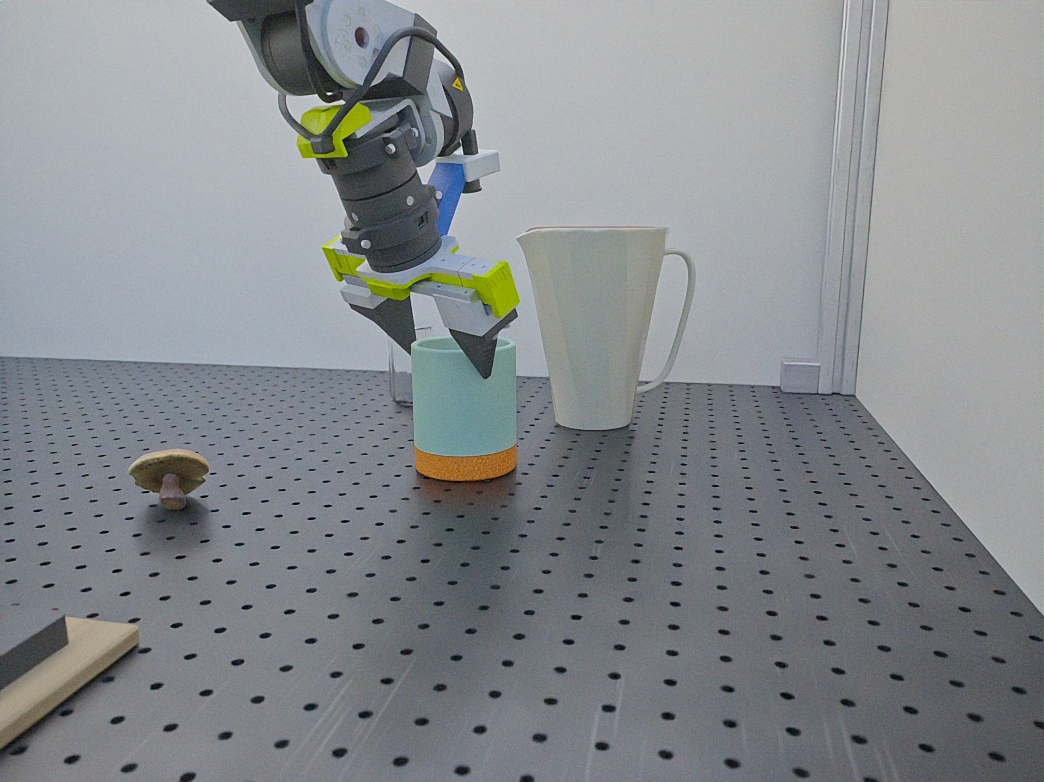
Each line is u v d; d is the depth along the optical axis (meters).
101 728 0.329
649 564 0.481
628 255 0.717
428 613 0.423
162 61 1.054
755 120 0.915
